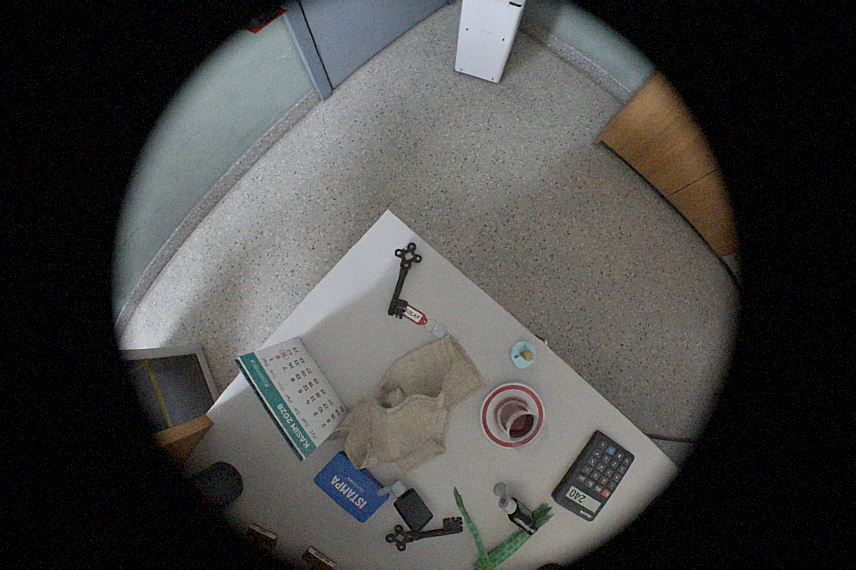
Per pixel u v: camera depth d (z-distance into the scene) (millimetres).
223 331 1205
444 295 480
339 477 422
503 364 465
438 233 1270
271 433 447
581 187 1306
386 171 1309
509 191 1299
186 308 1217
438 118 1350
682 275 1251
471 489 437
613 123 1146
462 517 430
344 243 1262
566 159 1326
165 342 1194
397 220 498
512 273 1247
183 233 1224
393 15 1266
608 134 1211
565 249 1264
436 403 415
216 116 985
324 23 1028
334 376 461
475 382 460
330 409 418
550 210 1288
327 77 1290
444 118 1350
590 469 424
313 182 1301
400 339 470
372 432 440
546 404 457
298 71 1140
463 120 1349
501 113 1357
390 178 1305
